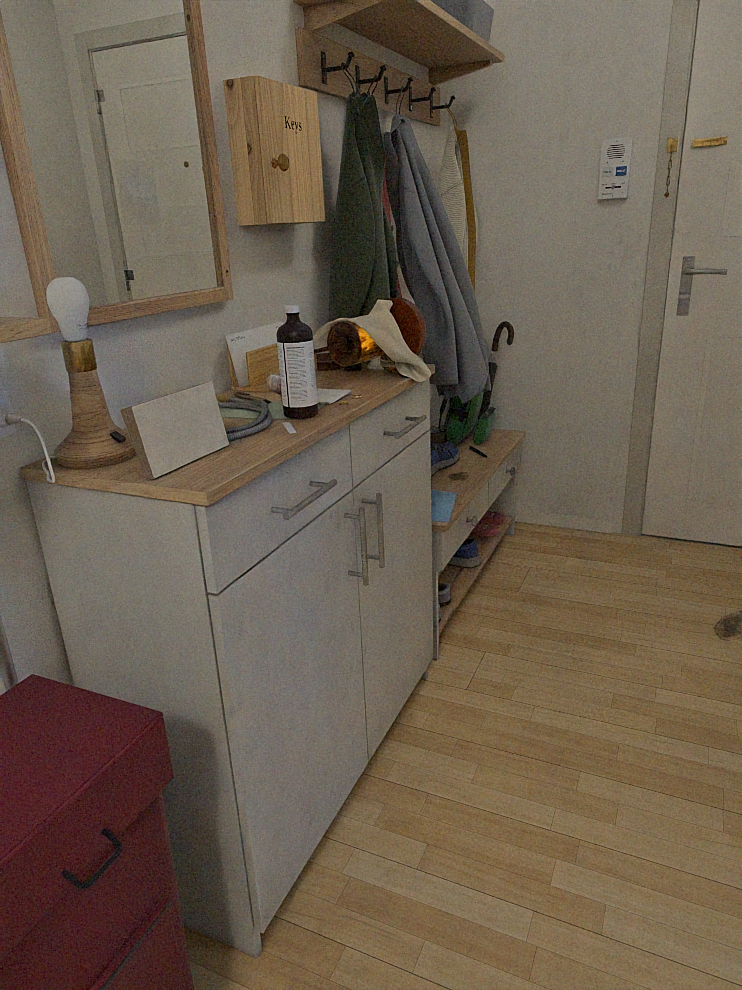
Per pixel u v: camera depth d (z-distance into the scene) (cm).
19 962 76.4
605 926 133.2
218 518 100.5
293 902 140.7
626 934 131.6
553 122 253.2
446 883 143.1
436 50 218.7
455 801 162.9
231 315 157.2
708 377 260.8
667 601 241.9
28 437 112.4
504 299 281.6
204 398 110.6
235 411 136.6
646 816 156.7
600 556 275.8
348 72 176.7
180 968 102.3
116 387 128.2
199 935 135.2
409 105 227.9
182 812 124.3
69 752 86.3
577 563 271.1
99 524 107.4
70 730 90.1
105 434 109.1
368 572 152.9
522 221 268.8
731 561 267.2
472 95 261.2
